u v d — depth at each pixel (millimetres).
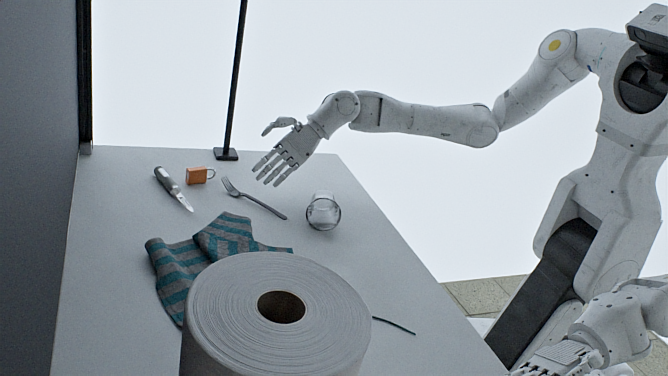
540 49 1172
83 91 1179
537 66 1183
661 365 2163
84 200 1055
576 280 1133
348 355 479
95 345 737
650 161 1014
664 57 948
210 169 1220
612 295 829
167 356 747
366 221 1219
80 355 716
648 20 922
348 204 1276
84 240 941
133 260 920
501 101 1261
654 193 1053
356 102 1192
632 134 995
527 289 1249
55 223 748
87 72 1160
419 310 963
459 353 881
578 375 685
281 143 1191
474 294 2350
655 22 910
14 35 433
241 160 1371
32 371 537
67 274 853
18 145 458
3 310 398
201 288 519
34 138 548
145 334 775
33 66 535
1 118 388
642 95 975
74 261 885
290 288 548
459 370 844
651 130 956
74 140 1084
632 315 785
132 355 735
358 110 1197
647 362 2163
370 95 1209
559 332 1216
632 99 996
